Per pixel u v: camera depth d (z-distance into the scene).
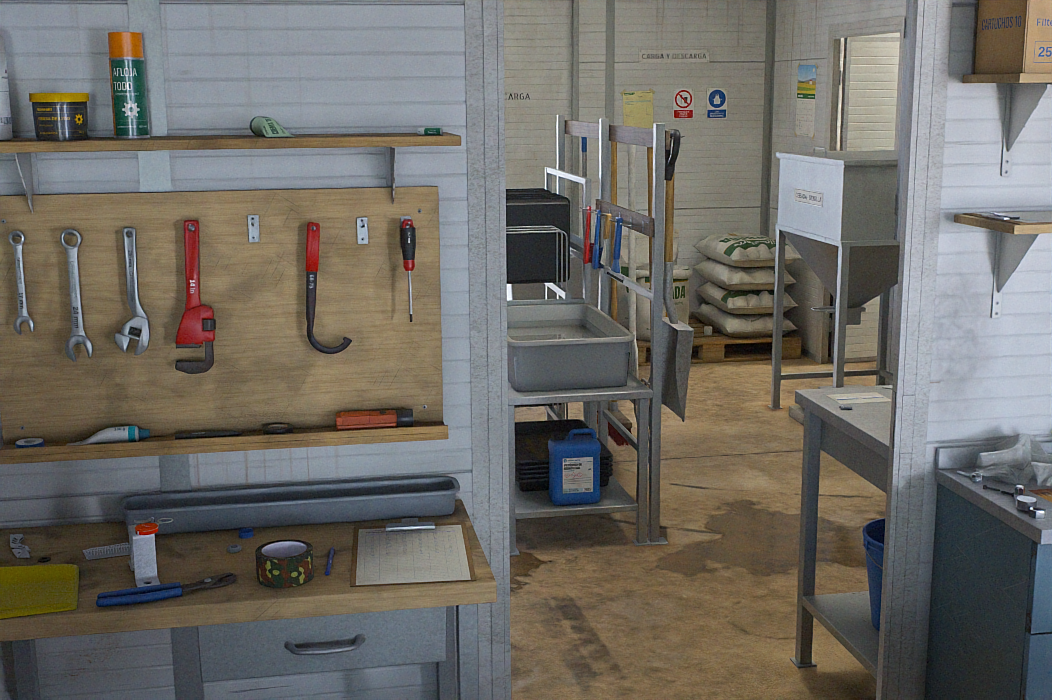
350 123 2.581
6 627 2.160
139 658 2.724
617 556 4.784
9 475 2.599
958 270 2.889
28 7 2.429
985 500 2.760
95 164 2.508
